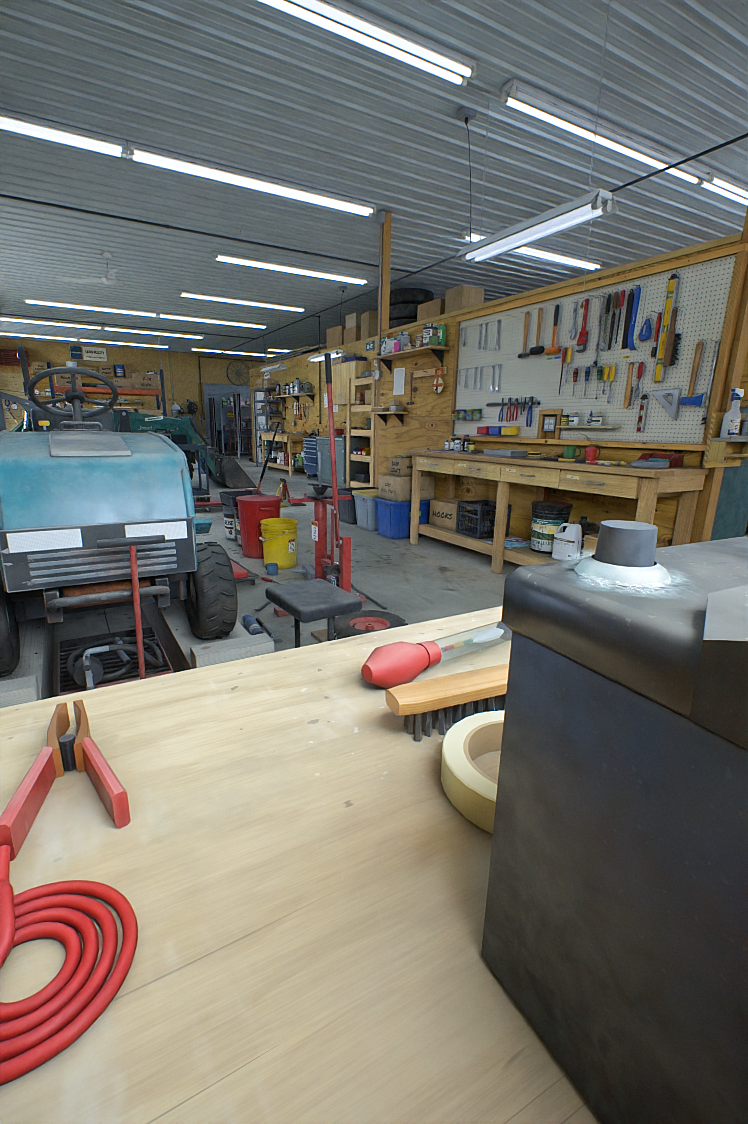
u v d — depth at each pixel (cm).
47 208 583.5
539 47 323.9
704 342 305.8
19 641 190.5
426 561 448.7
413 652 48.1
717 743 13.1
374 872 28.3
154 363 1702.2
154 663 192.2
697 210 561.3
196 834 30.8
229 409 1853.2
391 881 27.8
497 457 393.6
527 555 390.3
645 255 702.5
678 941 14.6
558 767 18.1
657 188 511.9
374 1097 18.8
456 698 40.4
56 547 151.3
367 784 35.3
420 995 22.3
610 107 384.5
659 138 421.5
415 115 398.4
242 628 223.5
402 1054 20.2
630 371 341.5
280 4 283.8
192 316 1150.3
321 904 26.4
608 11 296.3
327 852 29.6
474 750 37.8
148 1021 21.1
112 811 31.0
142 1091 18.9
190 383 1770.0
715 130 411.7
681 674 13.4
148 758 37.6
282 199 546.4
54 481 151.1
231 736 40.5
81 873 28.0
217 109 394.9
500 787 21.1
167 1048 20.2
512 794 20.4
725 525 340.1
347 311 1079.3
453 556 467.6
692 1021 14.5
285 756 38.1
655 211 563.9
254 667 52.0
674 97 371.6
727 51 326.0
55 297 999.3
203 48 330.9
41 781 32.7
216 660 180.7
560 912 18.7
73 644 226.7
